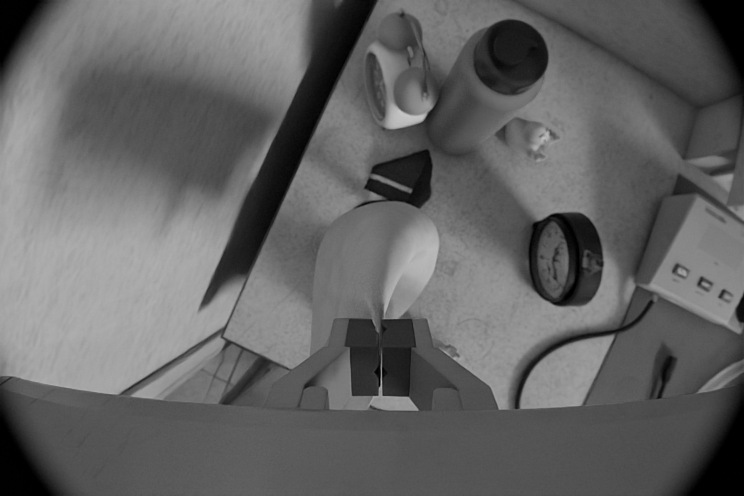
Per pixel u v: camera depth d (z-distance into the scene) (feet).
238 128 1.391
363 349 0.323
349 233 0.836
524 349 1.755
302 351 1.746
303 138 2.314
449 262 1.748
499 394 1.757
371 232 0.639
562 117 1.746
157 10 0.726
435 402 0.251
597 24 1.620
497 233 1.749
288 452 0.184
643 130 1.751
